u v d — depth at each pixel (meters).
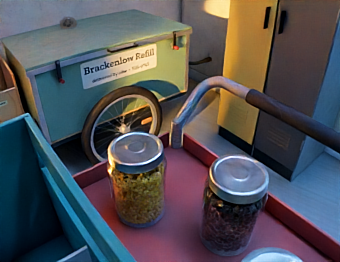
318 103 1.312
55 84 1.262
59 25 1.672
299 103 1.362
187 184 0.502
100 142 1.897
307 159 1.627
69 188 0.209
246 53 1.513
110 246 0.171
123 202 0.405
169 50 1.603
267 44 1.385
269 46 1.380
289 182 1.604
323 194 1.520
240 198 0.320
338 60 1.253
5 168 0.299
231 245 0.366
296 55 1.279
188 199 0.474
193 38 2.483
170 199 0.474
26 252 0.373
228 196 0.324
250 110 1.642
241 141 1.819
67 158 1.761
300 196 1.514
